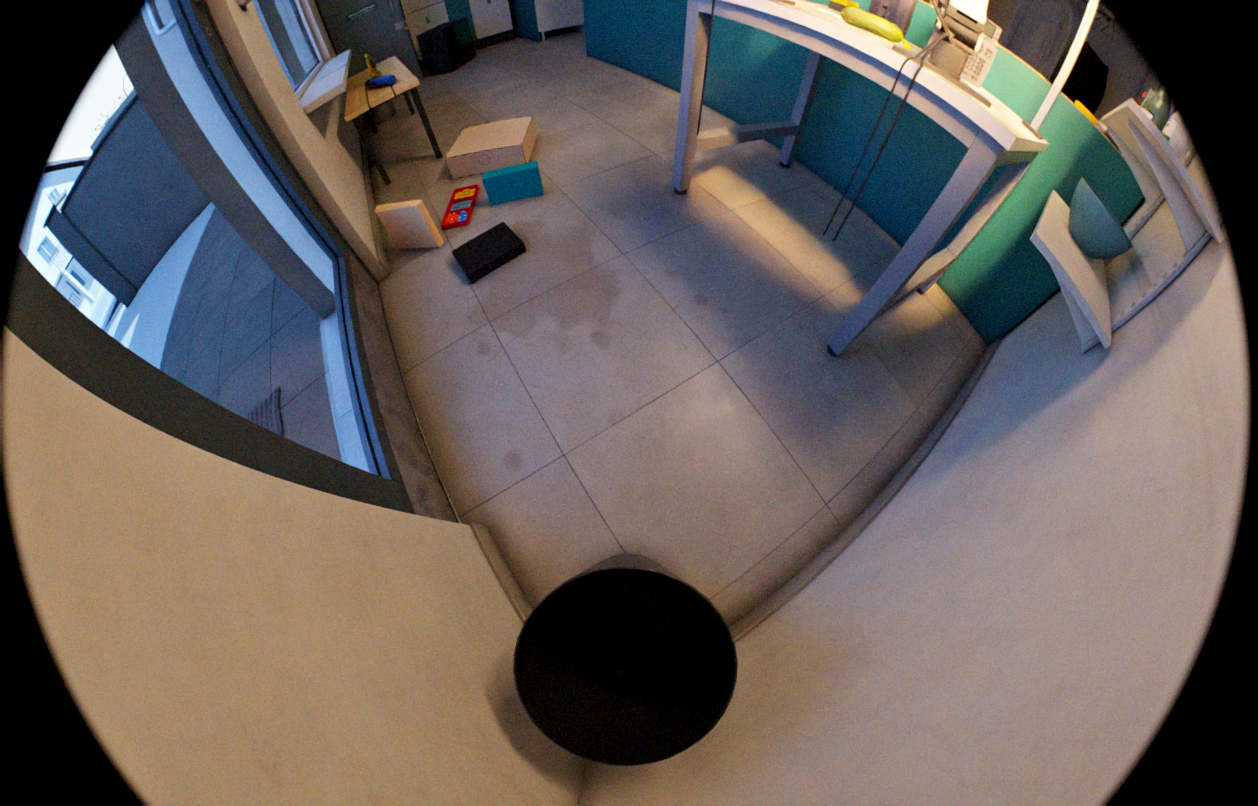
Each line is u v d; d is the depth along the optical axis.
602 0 1.399
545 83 1.699
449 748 0.223
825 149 1.144
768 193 1.195
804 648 0.421
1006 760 0.061
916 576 0.369
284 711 0.110
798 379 0.894
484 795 0.201
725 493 0.789
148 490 0.091
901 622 0.311
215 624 0.102
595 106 1.507
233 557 0.148
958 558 0.319
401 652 0.273
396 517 0.436
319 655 0.176
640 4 1.252
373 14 1.270
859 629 0.367
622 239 1.085
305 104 0.591
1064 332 0.423
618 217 1.128
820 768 0.187
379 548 0.355
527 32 2.264
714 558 0.735
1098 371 0.241
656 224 1.112
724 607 0.694
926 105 0.333
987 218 0.635
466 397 0.886
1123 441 0.137
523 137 1.196
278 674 0.127
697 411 0.864
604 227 1.109
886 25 0.336
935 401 0.864
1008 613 0.176
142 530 0.075
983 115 0.251
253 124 0.358
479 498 0.790
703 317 0.966
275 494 0.229
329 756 0.113
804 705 0.297
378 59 1.654
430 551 0.474
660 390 0.886
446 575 0.475
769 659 0.457
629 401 0.876
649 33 1.393
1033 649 0.118
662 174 1.230
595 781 0.339
